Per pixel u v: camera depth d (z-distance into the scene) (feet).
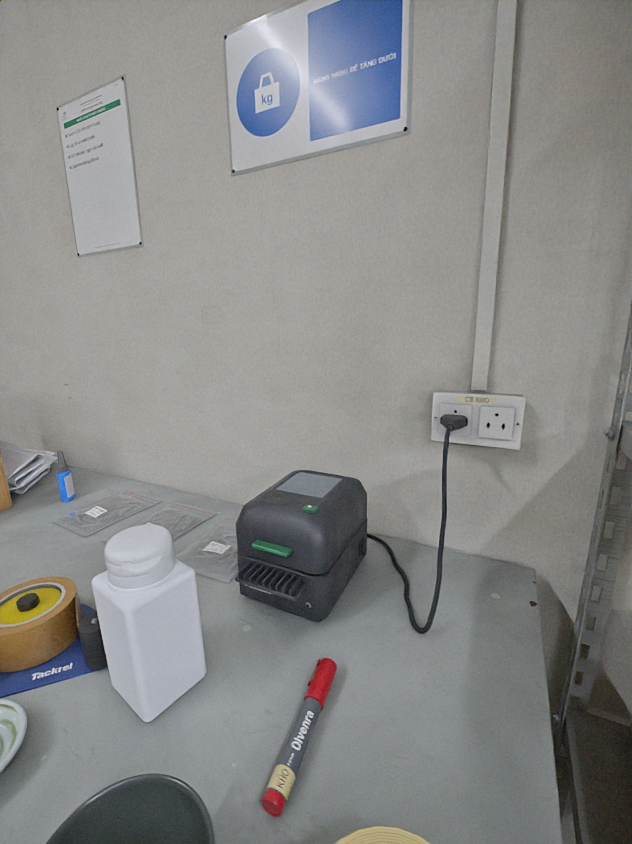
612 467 1.522
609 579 1.716
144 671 1.117
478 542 2.037
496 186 1.612
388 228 1.880
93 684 1.293
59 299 3.133
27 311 3.371
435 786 0.979
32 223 3.072
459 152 1.675
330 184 1.956
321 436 2.319
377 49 1.717
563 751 2.087
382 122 1.779
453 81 1.624
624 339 1.568
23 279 3.293
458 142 1.668
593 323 1.603
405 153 1.771
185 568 1.218
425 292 1.872
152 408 2.927
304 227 2.069
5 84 2.855
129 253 2.675
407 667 1.335
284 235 2.131
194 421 2.761
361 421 2.180
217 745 1.094
